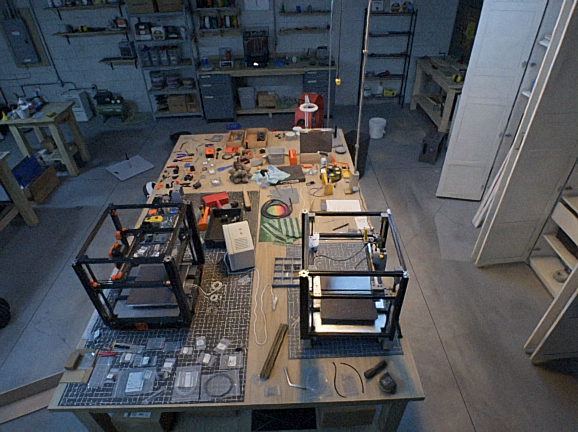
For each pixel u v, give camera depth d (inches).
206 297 88.05
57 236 155.11
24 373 105.10
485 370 102.58
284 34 235.39
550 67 90.66
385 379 69.33
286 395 69.02
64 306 124.81
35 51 233.83
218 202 114.94
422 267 135.30
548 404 94.25
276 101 257.44
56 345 112.54
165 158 208.06
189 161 142.38
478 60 131.54
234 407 68.40
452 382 100.17
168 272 68.90
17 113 171.51
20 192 152.21
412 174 187.33
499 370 102.37
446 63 219.39
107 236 154.28
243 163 138.60
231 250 91.18
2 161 140.18
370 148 211.03
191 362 74.80
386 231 79.80
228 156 145.18
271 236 105.86
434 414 93.55
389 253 141.71
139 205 81.20
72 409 67.96
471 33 210.42
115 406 67.92
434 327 114.55
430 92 261.05
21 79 247.42
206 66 227.68
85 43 234.93
